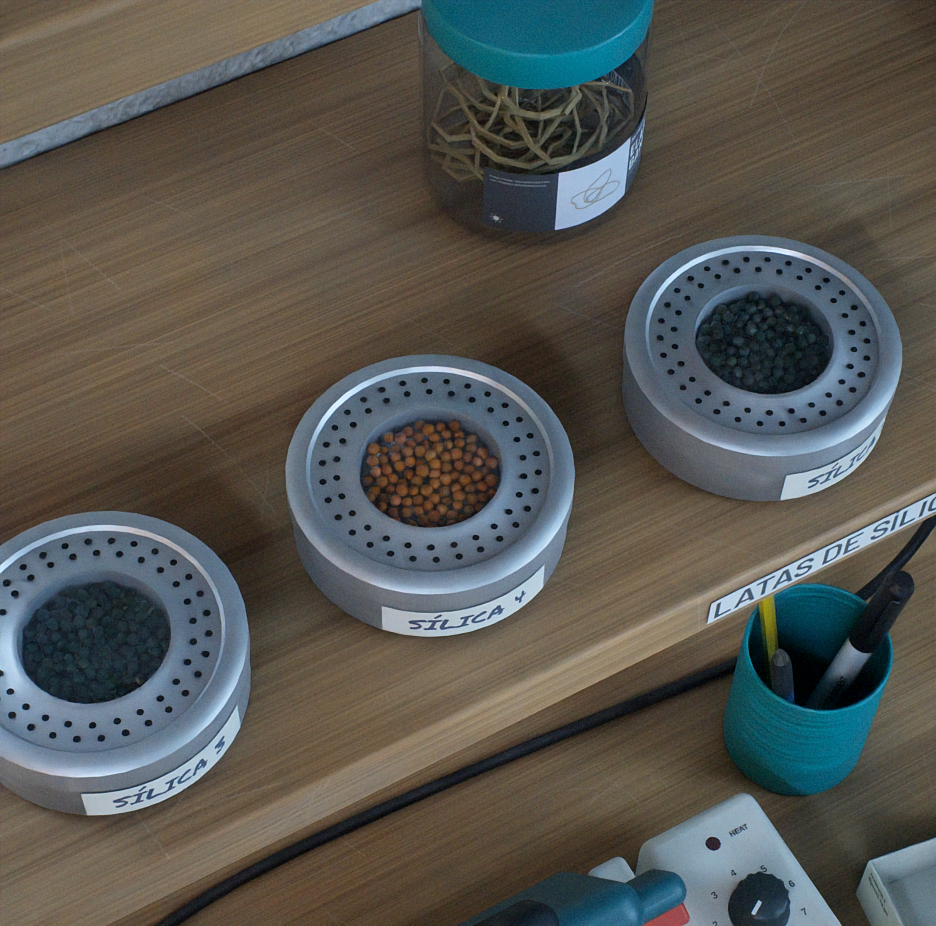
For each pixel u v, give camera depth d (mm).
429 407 632
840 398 638
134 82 358
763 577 644
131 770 570
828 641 1115
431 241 705
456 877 1088
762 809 1111
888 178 723
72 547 605
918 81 747
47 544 606
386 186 718
